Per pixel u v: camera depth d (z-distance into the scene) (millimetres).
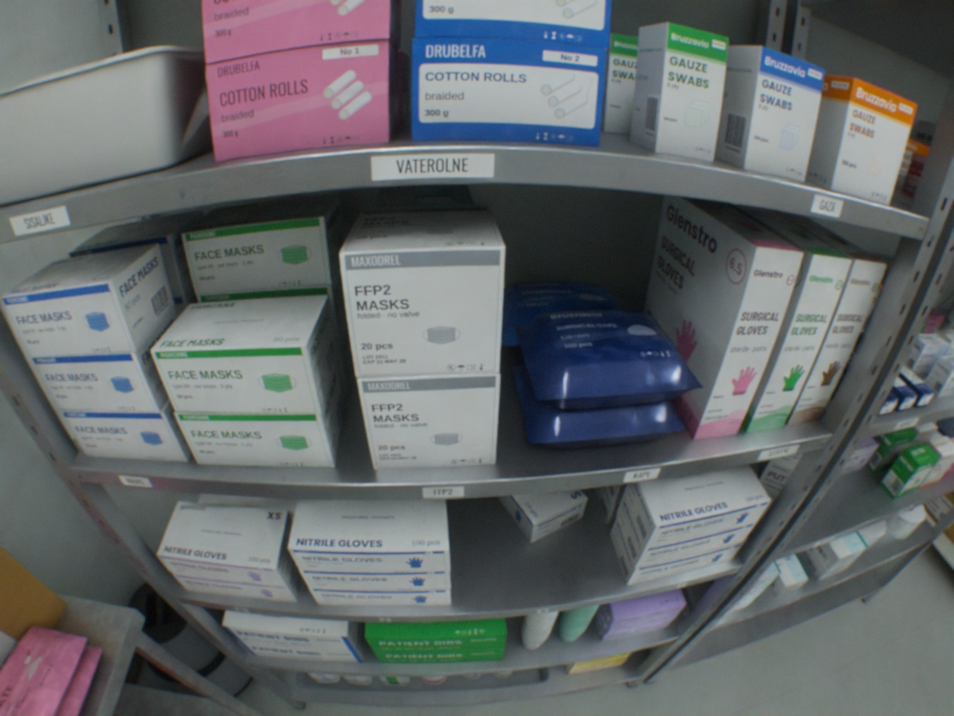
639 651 1268
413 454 502
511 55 295
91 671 466
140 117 278
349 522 639
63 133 265
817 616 1275
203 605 663
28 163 271
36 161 272
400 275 386
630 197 814
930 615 1271
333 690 1118
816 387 545
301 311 465
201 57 318
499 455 538
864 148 331
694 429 559
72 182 294
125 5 463
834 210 356
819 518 842
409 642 838
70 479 450
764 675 1225
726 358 490
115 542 537
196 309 468
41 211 267
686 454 540
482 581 765
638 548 709
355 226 425
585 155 318
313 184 308
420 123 320
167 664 675
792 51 600
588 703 1224
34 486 851
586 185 332
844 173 347
